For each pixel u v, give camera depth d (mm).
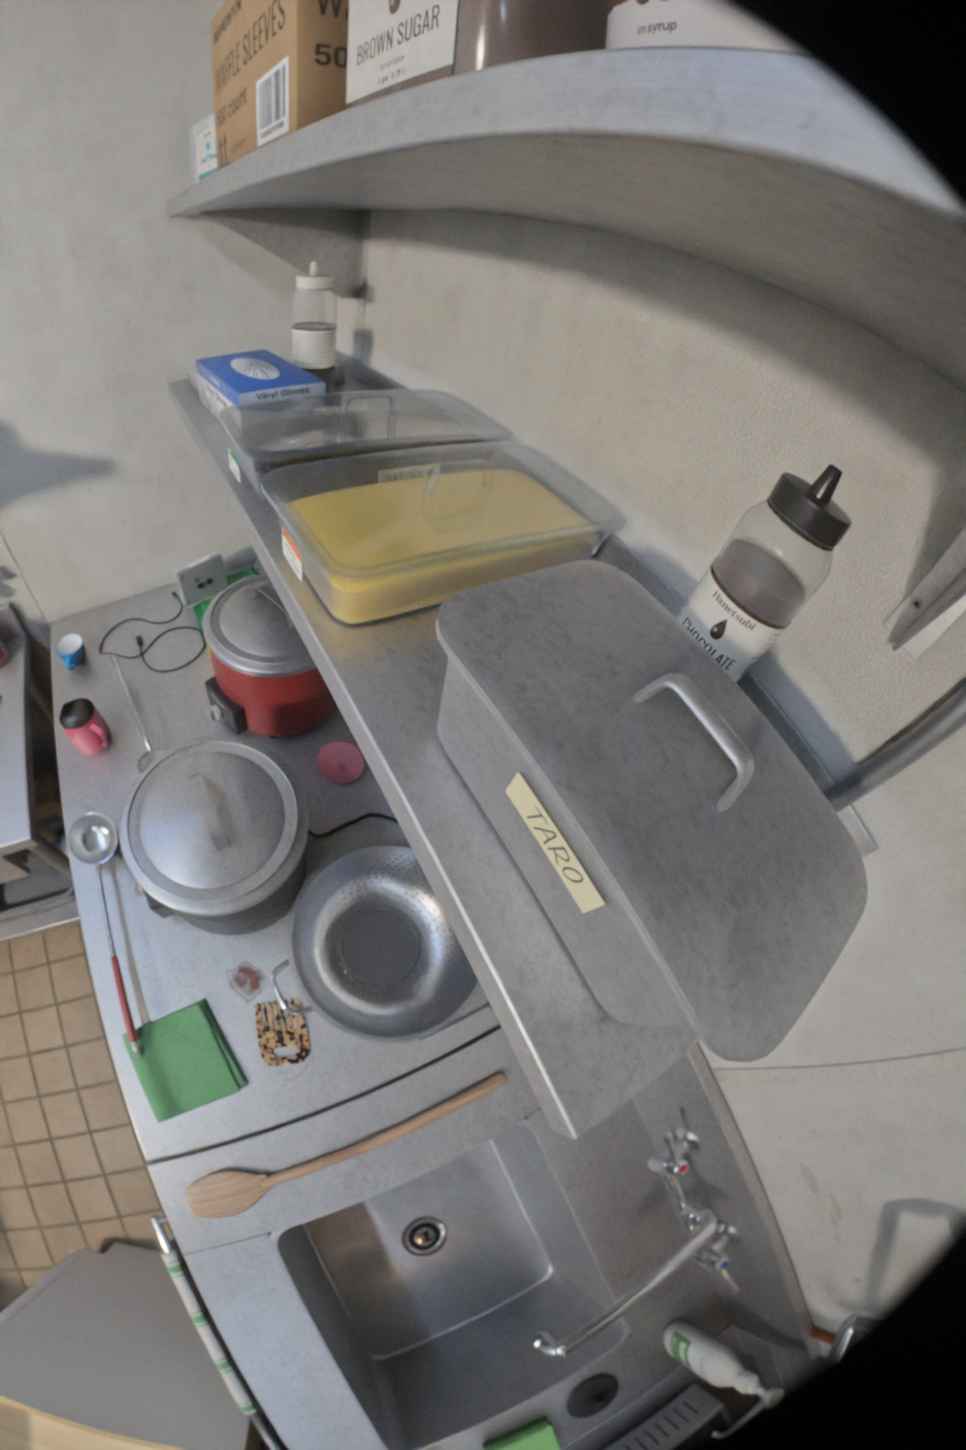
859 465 171
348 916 710
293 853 574
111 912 721
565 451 429
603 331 316
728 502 284
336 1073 589
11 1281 735
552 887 222
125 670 1018
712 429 269
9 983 1365
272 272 670
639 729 195
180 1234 434
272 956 691
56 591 1061
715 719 166
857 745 227
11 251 474
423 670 346
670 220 127
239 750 654
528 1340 361
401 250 496
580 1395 214
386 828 817
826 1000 254
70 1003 1350
